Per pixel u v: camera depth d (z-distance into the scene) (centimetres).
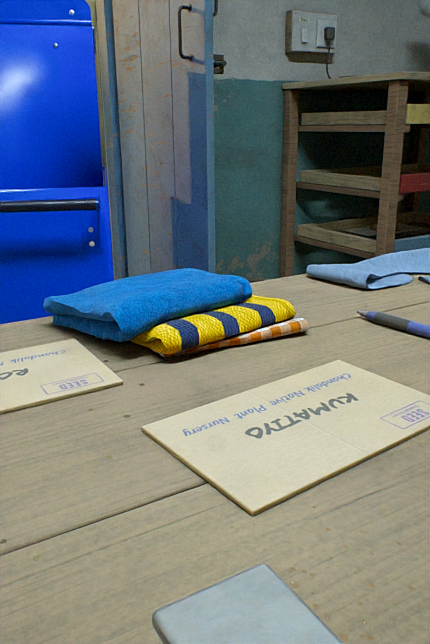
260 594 11.2
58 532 23.6
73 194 121.5
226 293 44.7
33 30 115.5
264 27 204.1
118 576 21.2
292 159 219.3
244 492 25.3
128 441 30.1
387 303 52.4
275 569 21.4
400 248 188.3
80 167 124.7
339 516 24.2
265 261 231.1
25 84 118.1
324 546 22.5
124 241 202.8
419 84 194.8
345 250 206.5
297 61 214.3
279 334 43.6
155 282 46.4
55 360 39.7
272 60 209.0
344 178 201.6
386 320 46.0
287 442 29.2
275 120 216.2
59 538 23.1
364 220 241.1
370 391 34.7
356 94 231.7
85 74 119.4
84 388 35.5
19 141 121.1
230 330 41.9
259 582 11.5
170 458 28.5
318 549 22.4
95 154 124.4
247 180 217.0
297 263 239.5
